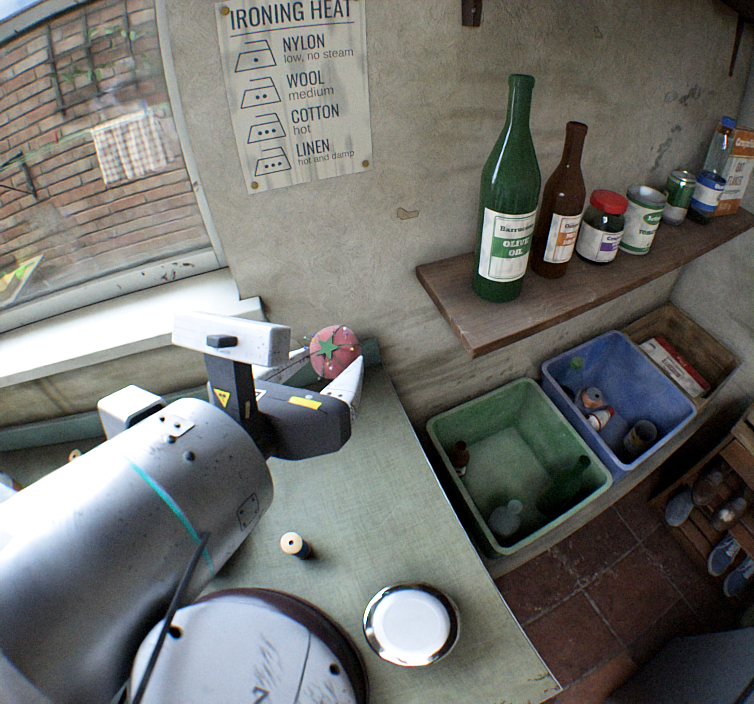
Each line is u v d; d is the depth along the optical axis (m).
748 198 0.835
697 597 0.734
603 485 0.656
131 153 1.214
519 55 0.439
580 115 0.543
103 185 1.395
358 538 0.377
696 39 0.558
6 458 0.298
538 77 0.471
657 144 0.677
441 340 0.702
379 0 0.331
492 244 0.442
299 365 0.378
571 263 0.577
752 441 0.691
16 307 0.344
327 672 0.088
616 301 0.981
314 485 0.433
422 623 0.261
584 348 0.966
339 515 0.401
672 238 0.657
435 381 0.777
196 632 0.073
